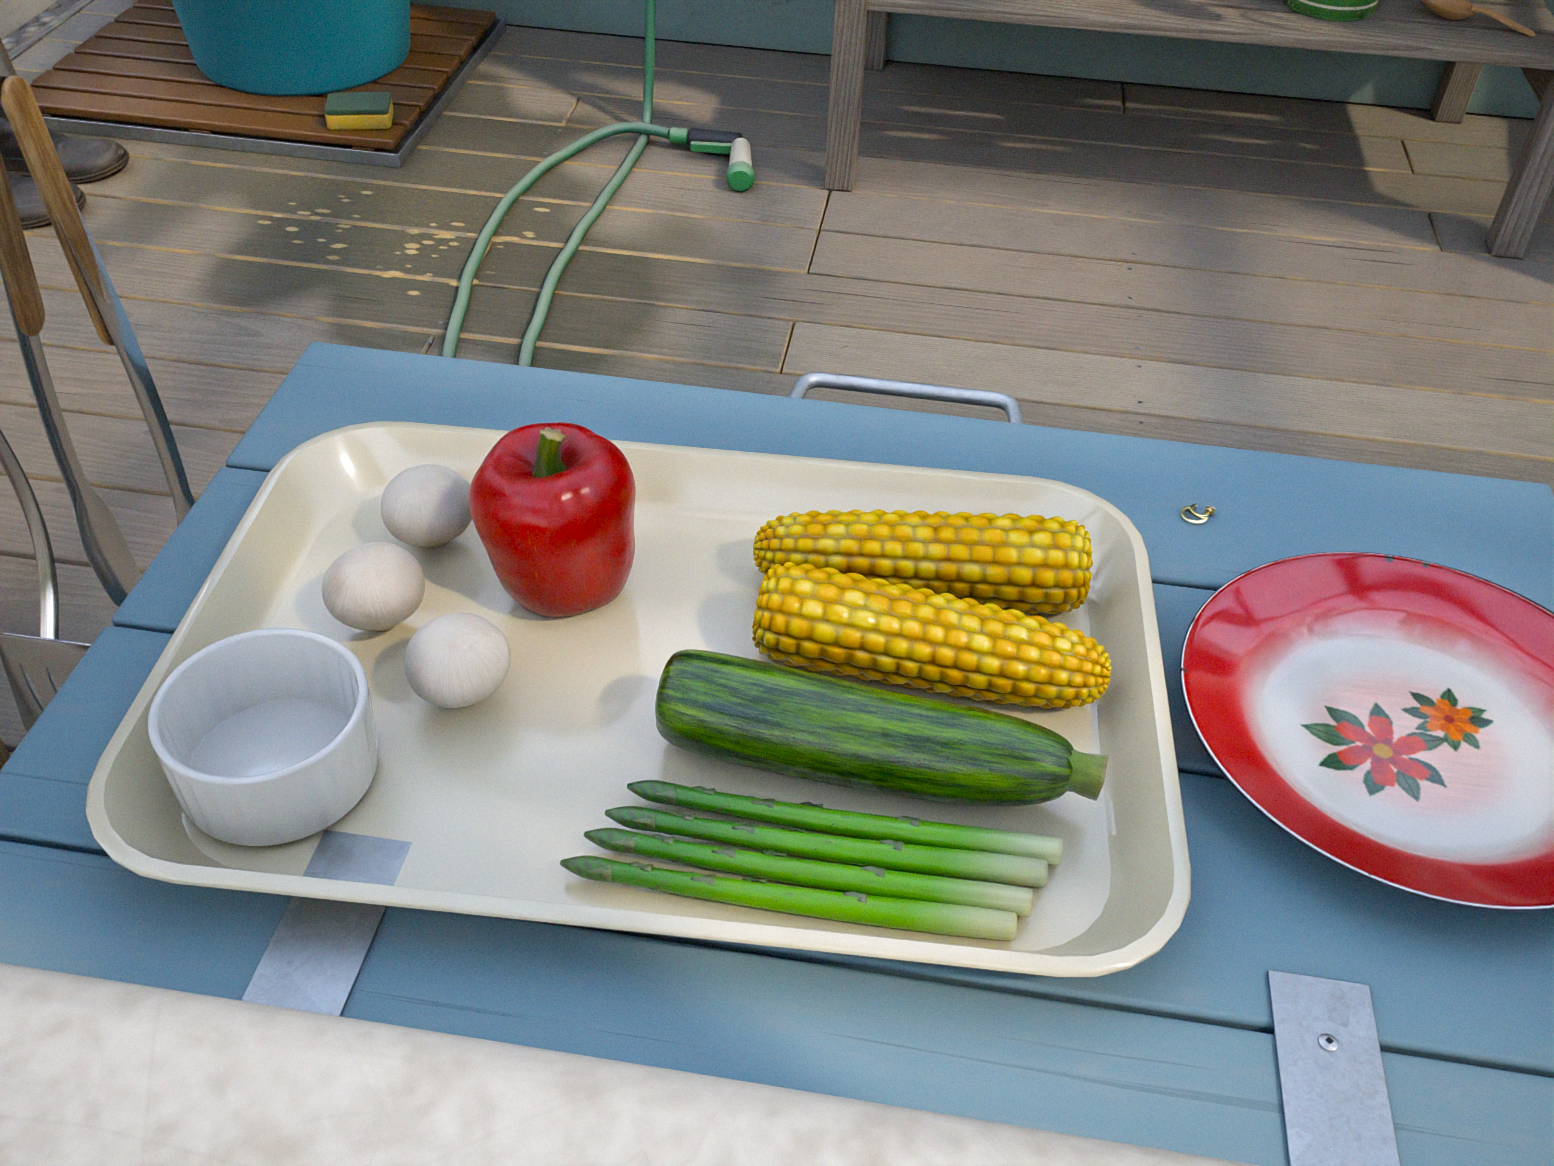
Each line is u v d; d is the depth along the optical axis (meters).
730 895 0.594
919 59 2.551
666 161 2.246
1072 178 2.245
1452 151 2.355
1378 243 2.123
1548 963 0.597
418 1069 0.087
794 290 1.975
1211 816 0.649
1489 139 2.392
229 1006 0.090
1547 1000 0.584
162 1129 0.083
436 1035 0.090
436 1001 0.568
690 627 0.725
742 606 0.738
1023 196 2.196
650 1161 0.083
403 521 0.730
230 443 1.682
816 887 0.606
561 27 2.614
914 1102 0.543
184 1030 0.088
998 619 0.673
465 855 0.618
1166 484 0.827
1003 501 0.779
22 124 0.724
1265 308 1.976
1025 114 2.411
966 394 0.899
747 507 0.790
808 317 1.925
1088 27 1.979
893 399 1.791
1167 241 2.106
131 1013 0.089
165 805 0.628
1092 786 0.624
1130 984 0.583
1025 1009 0.573
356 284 1.950
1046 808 0.646
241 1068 0.086
